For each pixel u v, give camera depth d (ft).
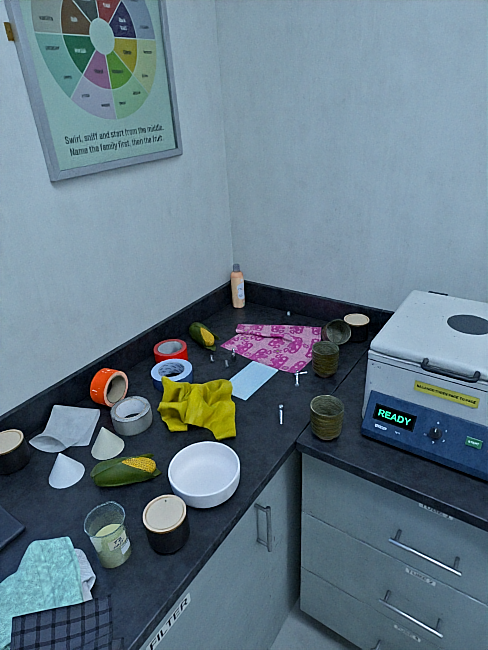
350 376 4.225
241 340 4.946
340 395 3.976
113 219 4.021
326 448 3.407
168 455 3.438
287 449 3.424
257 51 4.396
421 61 3.641
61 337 3.855
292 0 4.010
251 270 5.652
